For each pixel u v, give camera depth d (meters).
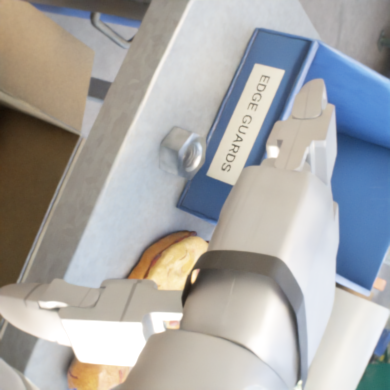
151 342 0.176
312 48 0.382
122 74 0.356
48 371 0.351
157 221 0.396
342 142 0.587
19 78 0.780
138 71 0.350
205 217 0.393
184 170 0.373
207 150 0.406
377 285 0.643
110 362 0.221
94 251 0.351
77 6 0.501
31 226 0.907
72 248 0.339
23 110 0.904
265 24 0.425
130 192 0.361
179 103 0.371
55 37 0.847
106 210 0.347
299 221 0.194
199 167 0.386
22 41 0.784
